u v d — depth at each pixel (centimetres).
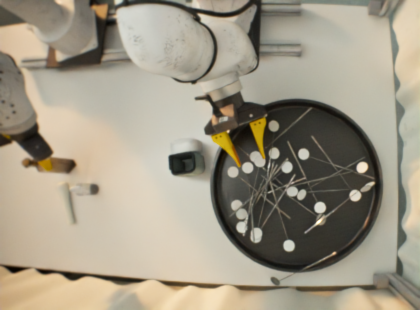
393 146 61.2
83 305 47.2
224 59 34.8
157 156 61.1
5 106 35.2
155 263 59.7
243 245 59.0
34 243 59.9
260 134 53.2
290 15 62.7
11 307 43.1
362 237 56.3
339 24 62.9
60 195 58.0
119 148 61.3
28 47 63.0
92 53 59.0
